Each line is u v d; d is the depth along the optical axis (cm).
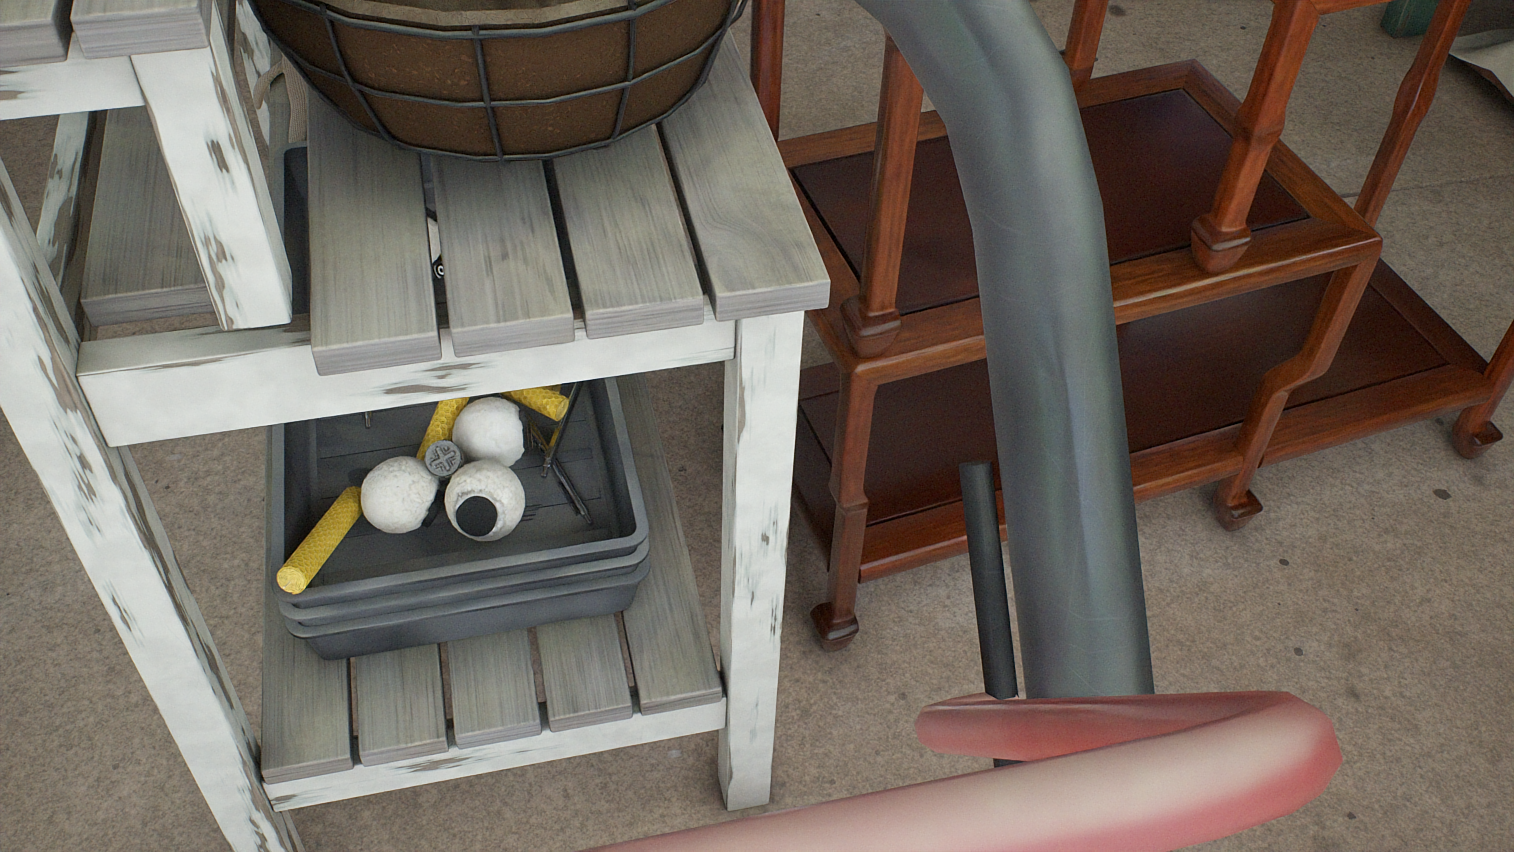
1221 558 138.3
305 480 110.3
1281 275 111.8
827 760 121.9
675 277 74.1
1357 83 197.0
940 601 133.9
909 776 121.1
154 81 59.8
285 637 106.7
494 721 102.1
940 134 122.0
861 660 129.1
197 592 132.5
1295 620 133.4
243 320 69.9
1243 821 10.3
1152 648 130.8
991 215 23.4
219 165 63.4
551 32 65.9
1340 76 198.2
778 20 108.2
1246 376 141.1
